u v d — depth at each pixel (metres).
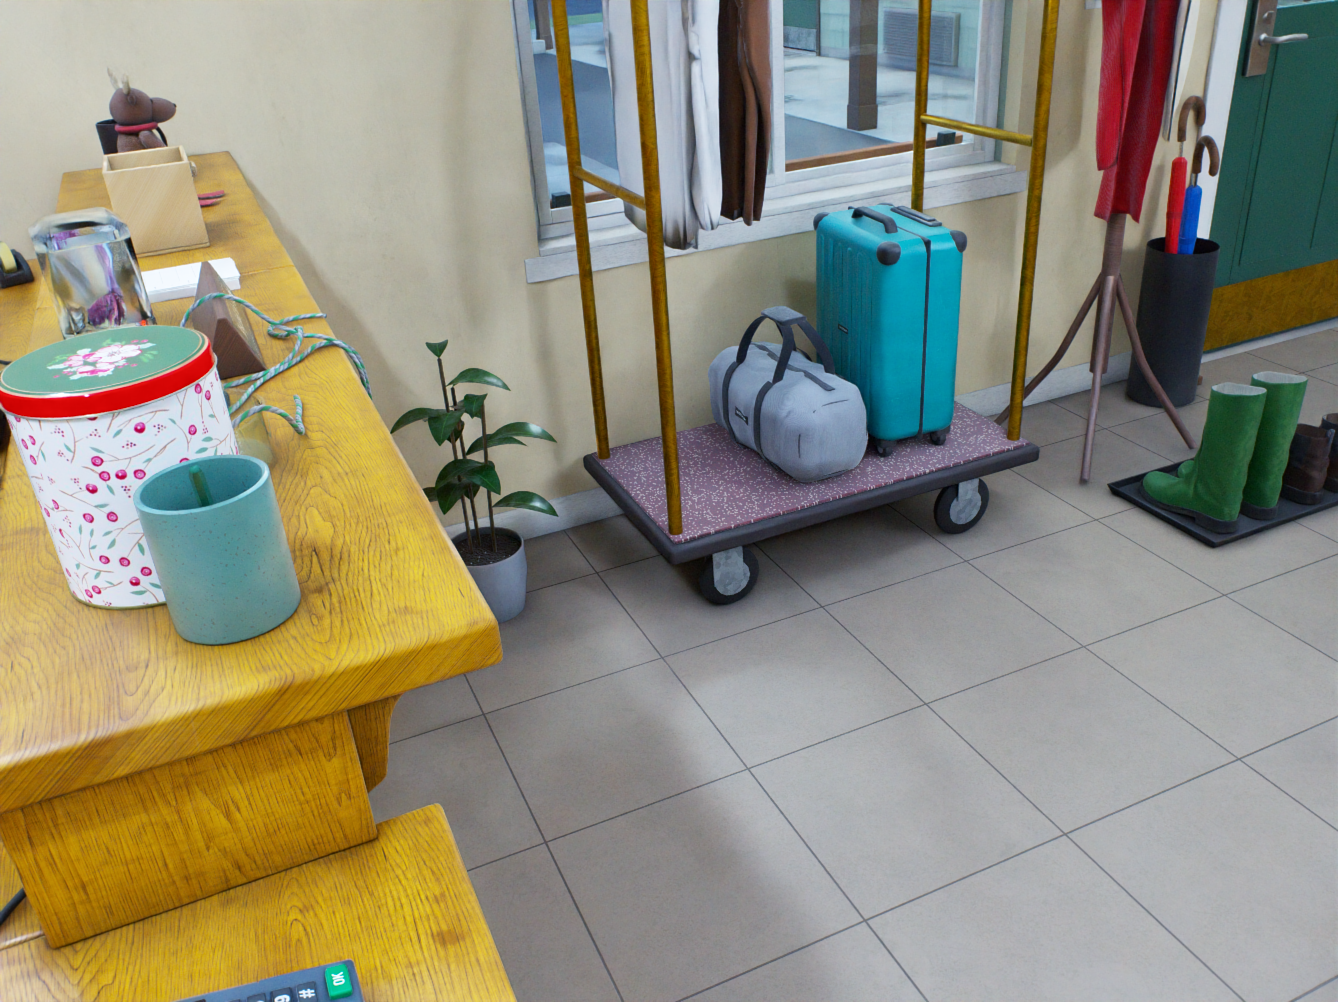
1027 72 3.034
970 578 2.677
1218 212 3.545
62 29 2.111
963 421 2.891
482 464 2.485
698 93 2.075
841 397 2.530
